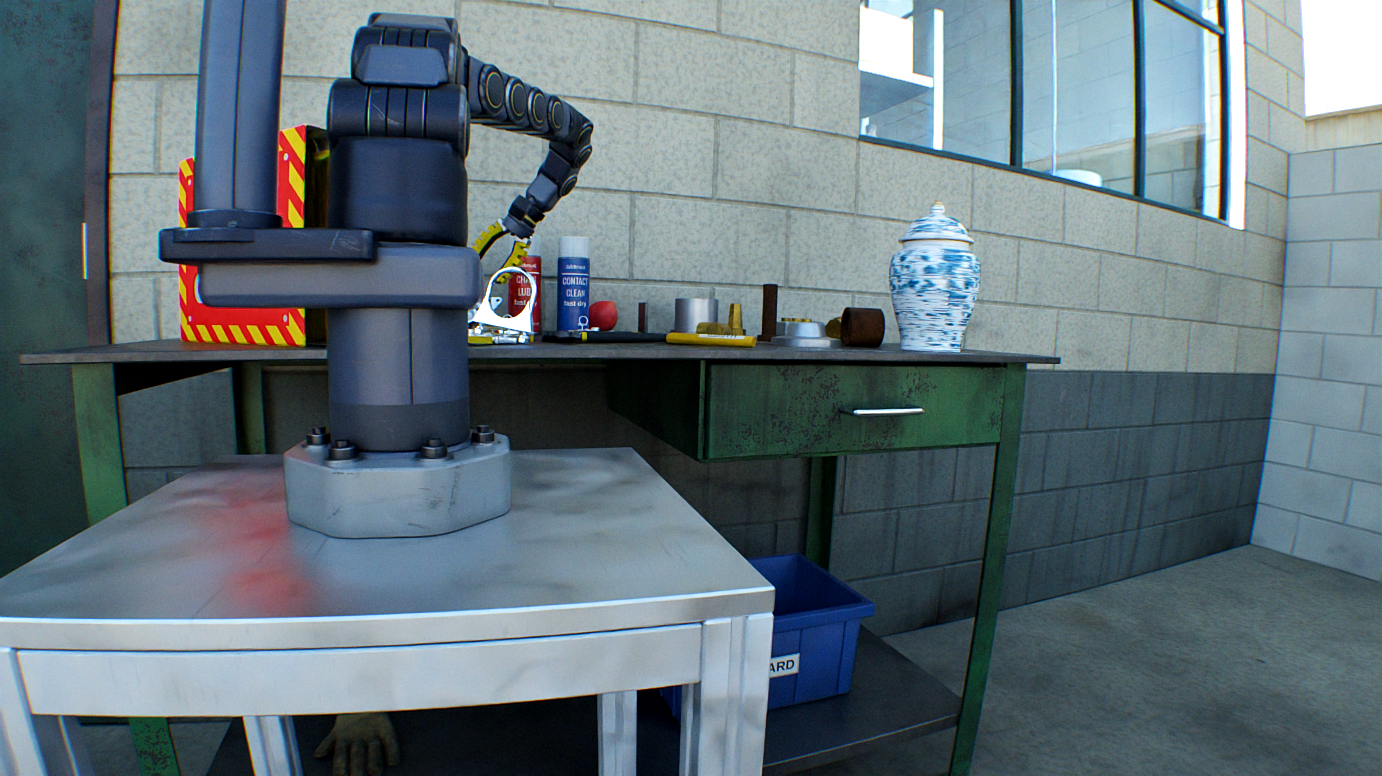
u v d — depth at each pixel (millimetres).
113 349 646
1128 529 2232
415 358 416
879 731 1105
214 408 1217
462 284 405
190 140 1128
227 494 466
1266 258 2369
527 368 1430
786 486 1689
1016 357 1009
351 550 370
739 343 896
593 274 1446
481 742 1045
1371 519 2104
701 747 347
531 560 371
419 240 409
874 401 963
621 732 725
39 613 249
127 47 1053
